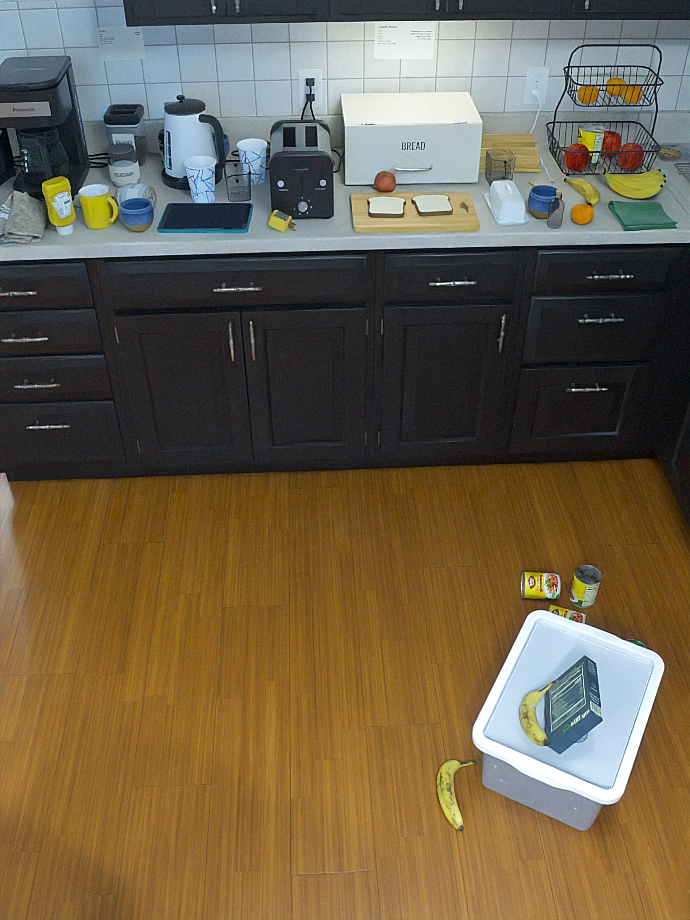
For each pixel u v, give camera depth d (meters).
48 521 2.862
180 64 2.667
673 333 2.673
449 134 2.528
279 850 2.046
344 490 2.973
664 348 2.707
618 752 2.006
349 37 2.644
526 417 2.824
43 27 2.576
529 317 2.597
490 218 2.464
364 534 2.819
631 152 2.604
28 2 2.529
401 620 2.559
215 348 2.604
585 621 2.554
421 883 1.988
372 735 2.276
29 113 2.372
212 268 2.432
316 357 2.638
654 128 2.852
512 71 2.732
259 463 2.915
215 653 2.471
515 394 2.788
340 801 2.139
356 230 2.391
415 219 2.418
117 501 2.933
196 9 2.273
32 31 2.581
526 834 2.074
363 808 2.125
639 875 1.997
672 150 2.808
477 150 2.563
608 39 2.684
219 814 2.113
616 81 2.601
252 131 2.794
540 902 1.954
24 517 2.876
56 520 2.866
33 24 2.569
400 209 2.436
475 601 2.611
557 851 2.042
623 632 2.523
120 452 2.836
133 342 2.568
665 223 2.418
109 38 2.606
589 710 1.895
